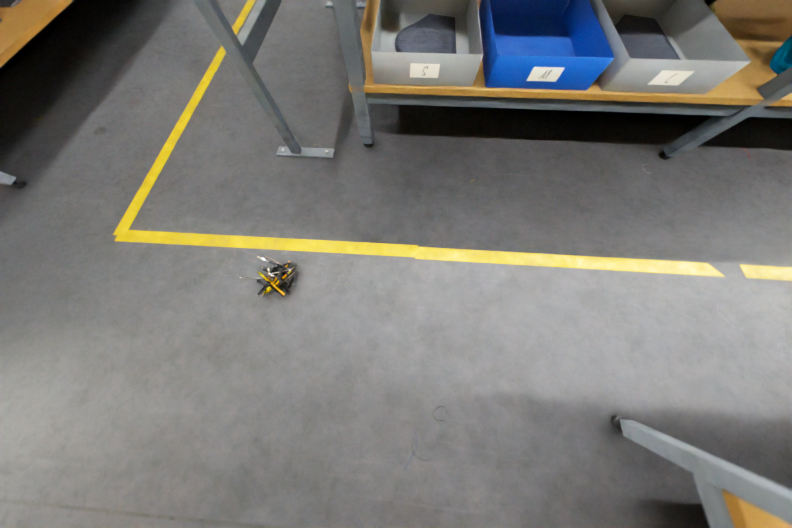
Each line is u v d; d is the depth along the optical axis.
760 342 0.591
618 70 0.549
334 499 0.489
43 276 0.680
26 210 0.766
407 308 0.634
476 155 0.828
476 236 0.711
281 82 0.989
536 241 0.702
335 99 0.946
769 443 0.515
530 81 0.584
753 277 0.653
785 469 0.499
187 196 0.779
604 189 0.768
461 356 0.588
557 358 0.584
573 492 0.489
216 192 0.783
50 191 0.793
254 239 0.716
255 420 0.543
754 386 0.556
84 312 0.640
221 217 0.747
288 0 1.235
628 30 0.667
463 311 0.629
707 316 0.616
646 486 0.491
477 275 0.665
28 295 0.660
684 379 0.563
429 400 0.553
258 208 0.758
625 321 0.614
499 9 0.716
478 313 0.626
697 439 0.520
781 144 0.830
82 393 0.568
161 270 0.683
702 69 0.533
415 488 0.494
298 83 0.985
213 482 0.502
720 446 0.514
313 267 0.680
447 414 0.543
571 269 0.669
